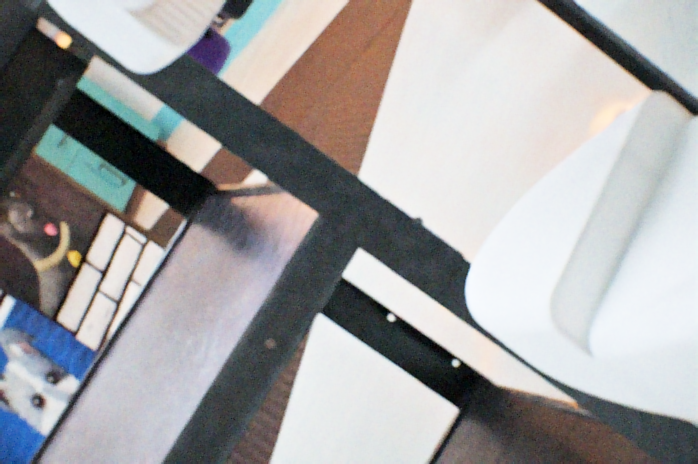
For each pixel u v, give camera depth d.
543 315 0.061
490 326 0.067
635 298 0.060
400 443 3.072
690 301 0.056
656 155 0.065
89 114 2.216
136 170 2.235
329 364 3.735
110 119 2.223
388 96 4.750
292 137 1.607
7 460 4.226
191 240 2.162
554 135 3.340
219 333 1.725
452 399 2.369
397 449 3.067
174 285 2.083
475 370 2.329
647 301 0.059
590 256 0.063
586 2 3.672
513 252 0.068
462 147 3.837
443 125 4.082
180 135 7.881
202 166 6.807
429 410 3.045
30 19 1.536
